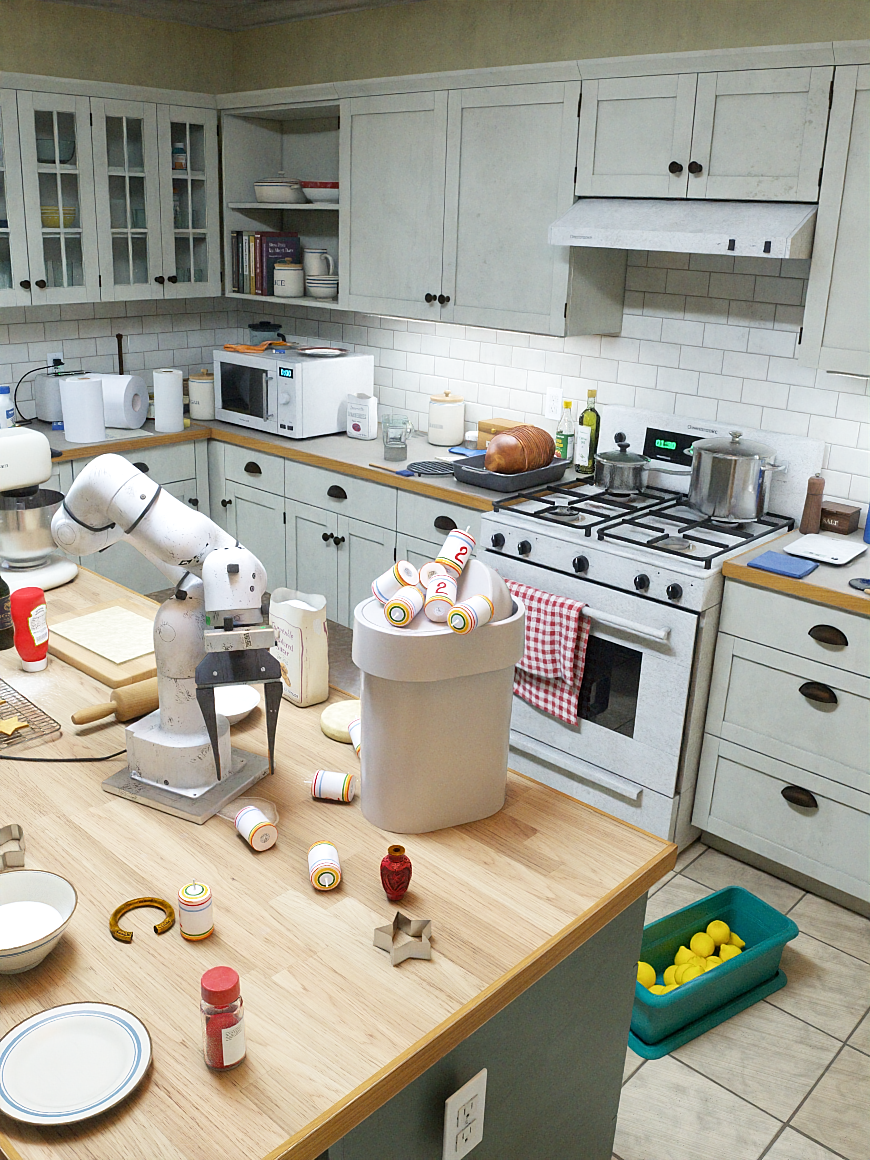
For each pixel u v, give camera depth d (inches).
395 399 165.61
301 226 171.50
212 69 171.92
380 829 56.74
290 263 162.65
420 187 135.90
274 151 169.52
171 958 46.13
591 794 118.96
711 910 99.54
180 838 55.19
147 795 58.08
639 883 53.50
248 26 169.27
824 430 118.63
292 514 152.82
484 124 126.53
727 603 106.28
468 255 133.01
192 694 57.63
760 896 109.94
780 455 119.65
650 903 108.32
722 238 103.46
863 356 101.26
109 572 155.47
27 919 46.27
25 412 162.96
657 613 106.94
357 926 48.80
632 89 111.58
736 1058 87.75
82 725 66.90
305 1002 43.84
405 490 135.23
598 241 113.43
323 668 70.28
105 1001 43.34
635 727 112.22
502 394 150.31
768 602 103.03
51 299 148.24
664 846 55.96
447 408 150.78
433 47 144.66
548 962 48.04
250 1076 39.81
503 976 45.78
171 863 53.00
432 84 129.72
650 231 108.80
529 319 128.33
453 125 129.44
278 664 55.68
